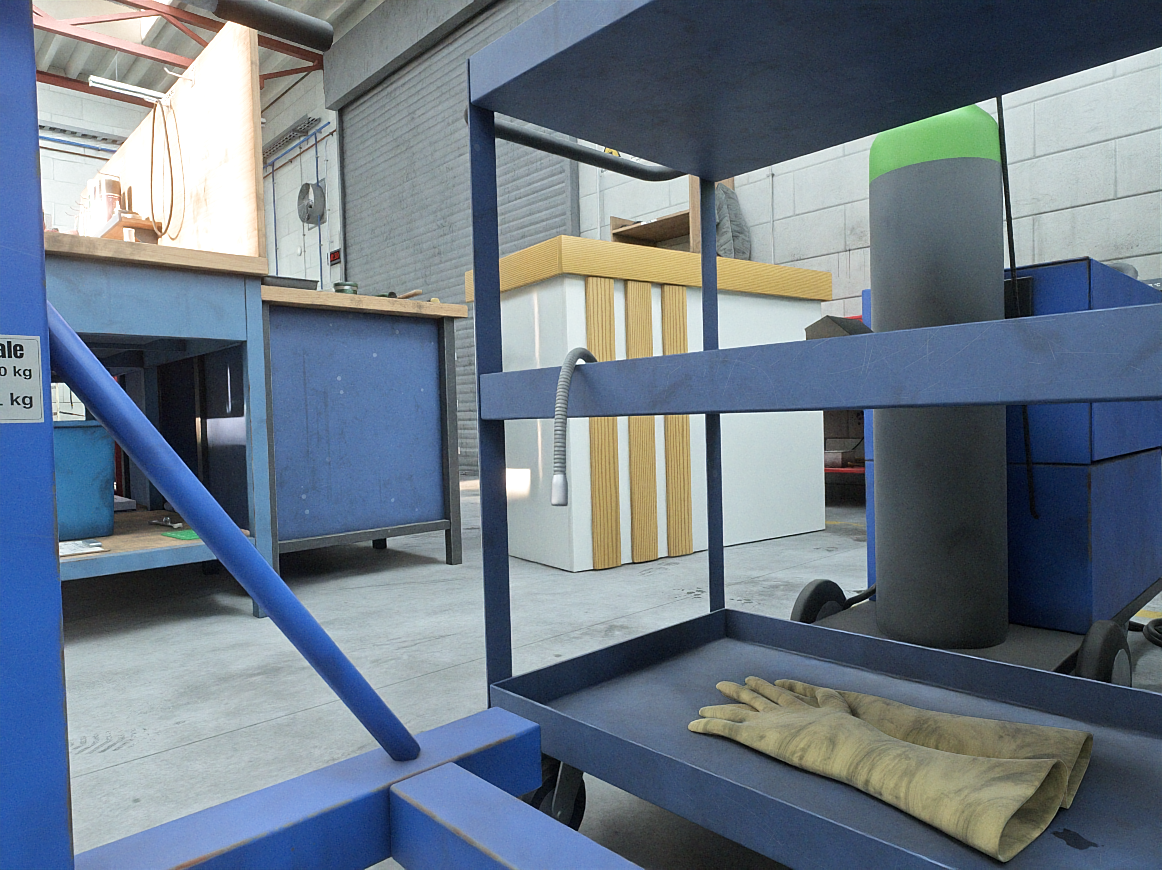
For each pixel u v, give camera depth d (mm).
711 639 1103
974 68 761
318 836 553
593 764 712
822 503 2946
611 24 658
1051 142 3310
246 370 1837
